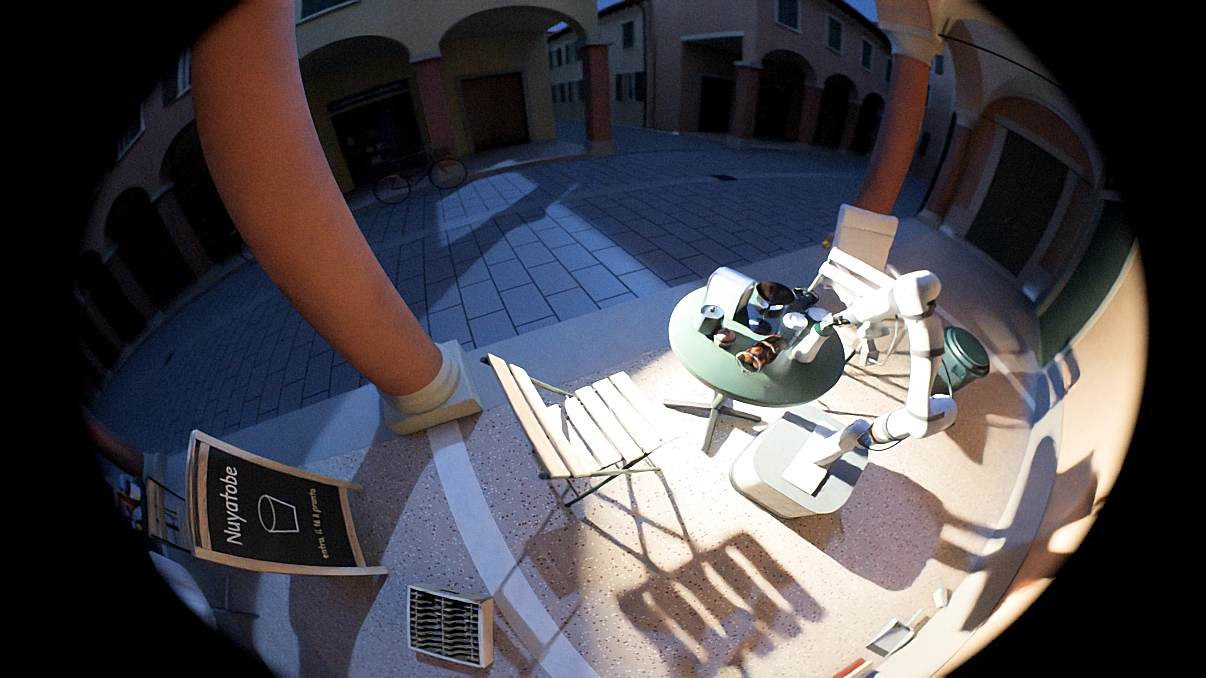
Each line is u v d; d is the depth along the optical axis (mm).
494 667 478
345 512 886
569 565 934
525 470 1273
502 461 1304
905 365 1583
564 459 651
